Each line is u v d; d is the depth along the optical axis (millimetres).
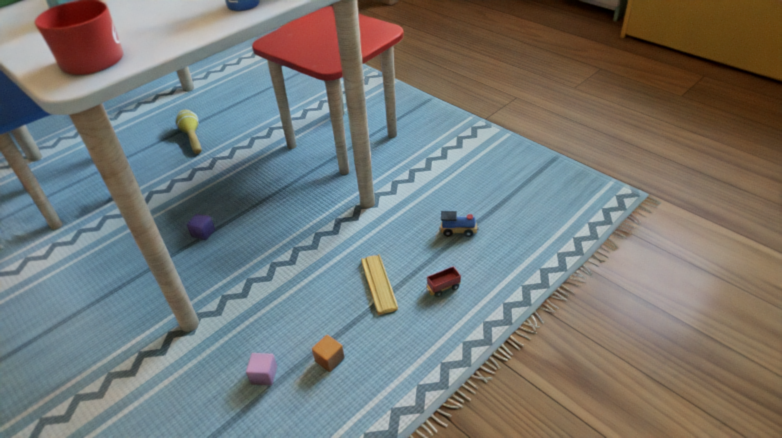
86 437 940
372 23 1355
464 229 1219
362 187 1270
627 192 1301
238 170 1447
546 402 943
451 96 1654
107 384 1012
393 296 1104
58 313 1137
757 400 925
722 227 1210
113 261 1234
